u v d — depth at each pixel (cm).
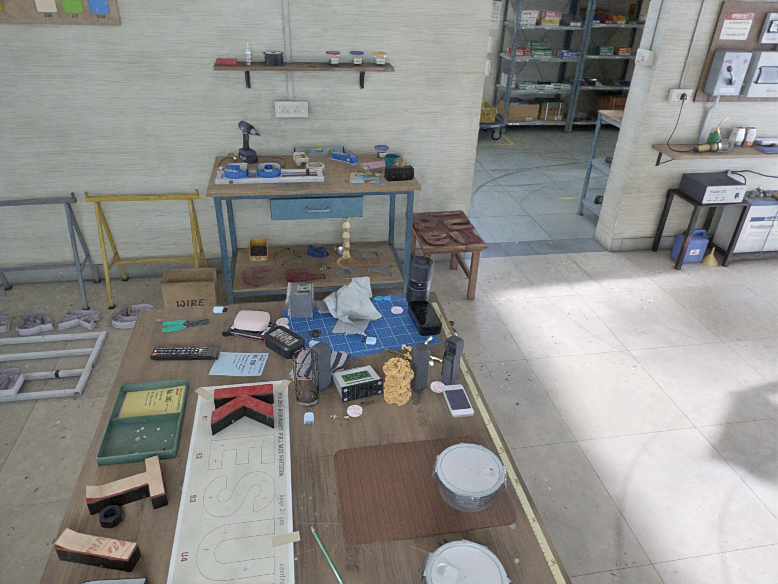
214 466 130.7
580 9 673.0
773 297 370.7
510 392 279.5
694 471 240.2
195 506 121.2
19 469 227.8
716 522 218.5
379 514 121.3
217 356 165.0
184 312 186.0
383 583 108.5
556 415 266.6
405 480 129.4
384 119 340.9
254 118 326.9
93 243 347.2
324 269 340.3
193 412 146.3
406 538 116.7
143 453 130.6
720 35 350.1
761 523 218.9
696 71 361.4
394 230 380.1
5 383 264.1
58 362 286.4
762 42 354.4
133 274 361.2
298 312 183.9
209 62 307.8
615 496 227.3
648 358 308.0
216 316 184.7
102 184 330.3
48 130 310.5
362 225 374.0
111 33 292.6
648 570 200.1
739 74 355.6
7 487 220.1
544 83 700.2
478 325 329.5
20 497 216.4
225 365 163.1
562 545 207.4
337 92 327.9
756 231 401.9
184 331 176.8
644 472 238.7
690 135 384.2
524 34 681.5
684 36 348.4
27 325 306.3
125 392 151.3
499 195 511.9
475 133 355.8
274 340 167.6
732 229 402.9
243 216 355.9
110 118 313.0
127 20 290.9
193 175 337.2
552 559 114.1
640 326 335.0
